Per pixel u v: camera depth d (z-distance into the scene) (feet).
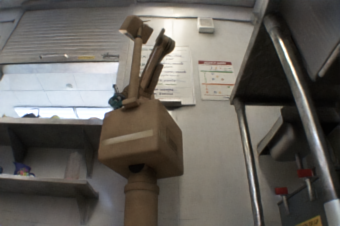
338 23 1.623
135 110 4.132
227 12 8.602
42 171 5.068
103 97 13.359
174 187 5.051
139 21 5.226
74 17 7.953
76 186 4.142
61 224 4.488
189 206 4.841
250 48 3.108
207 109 6.173
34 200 4.702
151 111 3.989
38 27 7.640
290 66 2.202
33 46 7.112
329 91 3.931
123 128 4.027
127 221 3.525
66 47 7.098
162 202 4.865
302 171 2.259
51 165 5.160
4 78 11.802
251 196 3.068
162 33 4.821
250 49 3.111
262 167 5.363
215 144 5.643
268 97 4.073
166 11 8.434
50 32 7.491
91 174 5.094
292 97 4.073
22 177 3.980
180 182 5.116
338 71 1.918
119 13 8.114
